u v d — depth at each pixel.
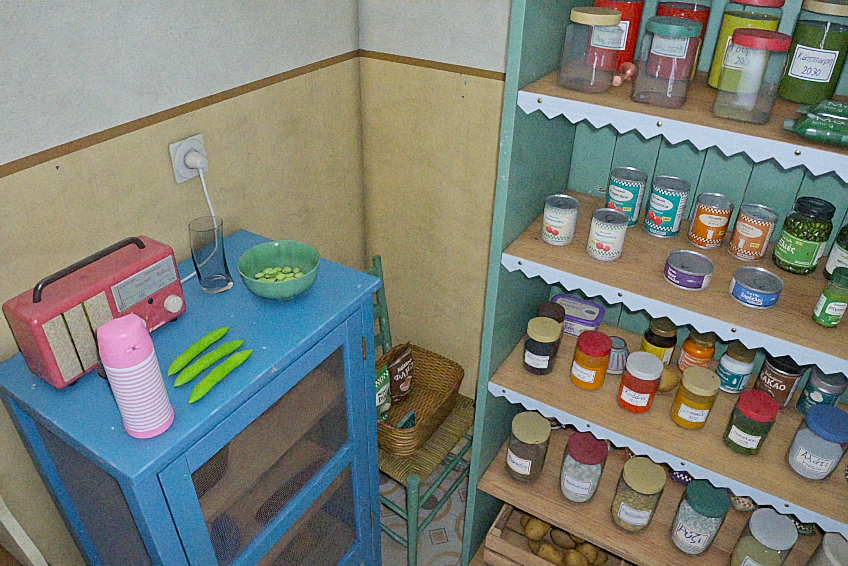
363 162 1.801
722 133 0.898
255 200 1.464
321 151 1.622
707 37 1.164
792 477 1.176
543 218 1.244
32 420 1.062
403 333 2.058
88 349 0.976
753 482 1.166
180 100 1.194
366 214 1.892
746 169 1.238
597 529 1.486
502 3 1.366
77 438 0.888
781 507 1.142
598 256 1.193
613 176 1.278
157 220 1.235
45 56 0.945
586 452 1.471
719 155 1.254
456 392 1.836
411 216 1.801
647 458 1.457
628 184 1.257
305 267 1.249
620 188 1.269
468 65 1.482
